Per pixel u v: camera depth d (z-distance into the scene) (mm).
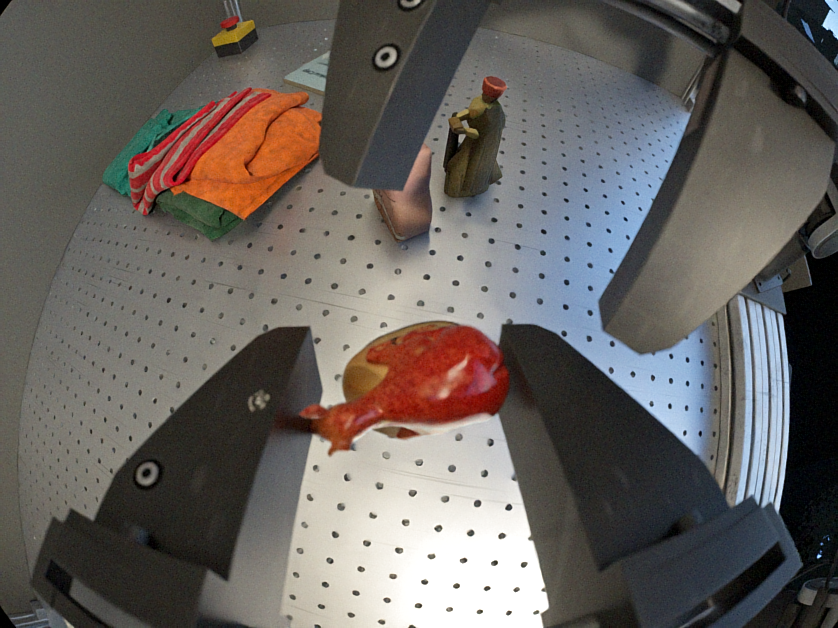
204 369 266
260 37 492
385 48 63
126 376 252
